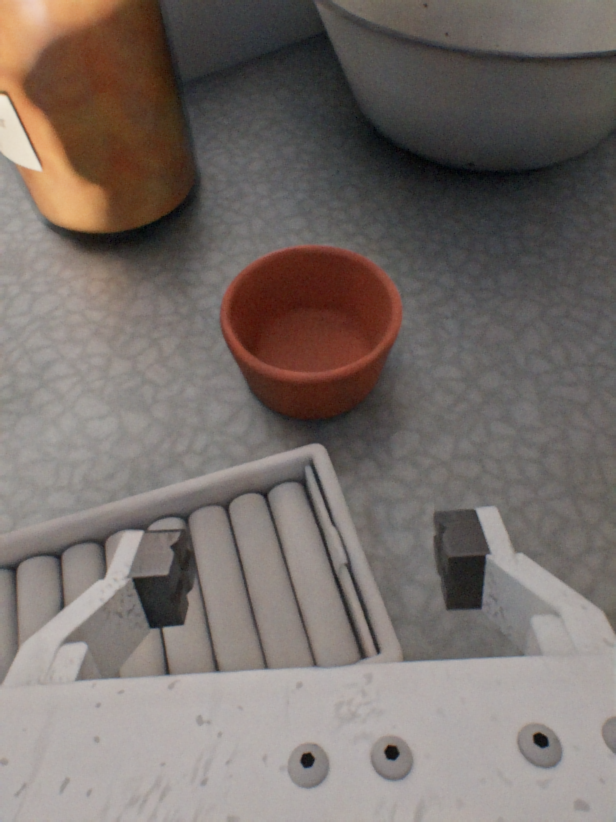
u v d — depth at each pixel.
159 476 0.226
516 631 0.126
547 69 0.237
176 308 0.273
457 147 0.295
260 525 0.188
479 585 0.132
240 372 0.252
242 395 0.245
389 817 0.078
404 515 0.214
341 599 0.178
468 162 0.304
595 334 0.258
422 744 0.085
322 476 0.187
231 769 0.085
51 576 0.183
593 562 0.203
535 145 0.286
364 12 0.357
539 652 0.106
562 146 0.292
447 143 0.294
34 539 0.179
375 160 0.331
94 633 0.124
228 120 0.356
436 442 0.231
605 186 0.312
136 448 0.233
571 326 0.261
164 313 0.272
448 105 0.268
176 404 0.244
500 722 0.087
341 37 0.279
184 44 0.366
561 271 0.279
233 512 0.192
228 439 0.234
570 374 0.247
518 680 0.092
